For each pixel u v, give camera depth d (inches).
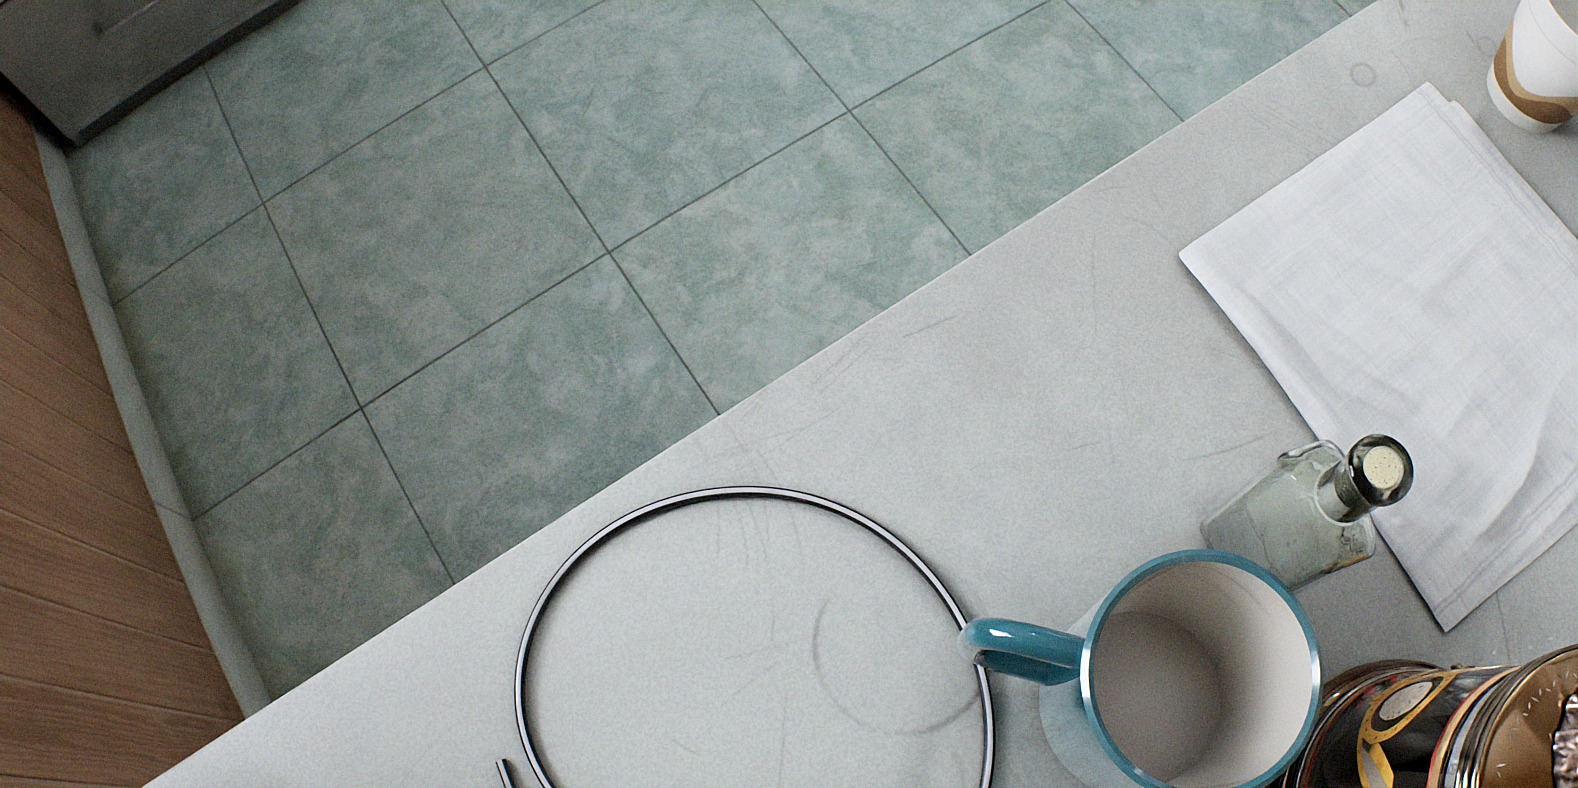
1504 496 16.72
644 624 16.81
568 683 16.52
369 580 53.20
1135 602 15.61
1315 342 17.83
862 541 17.15
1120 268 18.63
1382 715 13.46
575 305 58.06
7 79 58.97
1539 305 17.94
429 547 53.72
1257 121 19.62
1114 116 61.09
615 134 61.76
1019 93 61.80
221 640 49.45
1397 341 17.80
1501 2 20.65
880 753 16.00
